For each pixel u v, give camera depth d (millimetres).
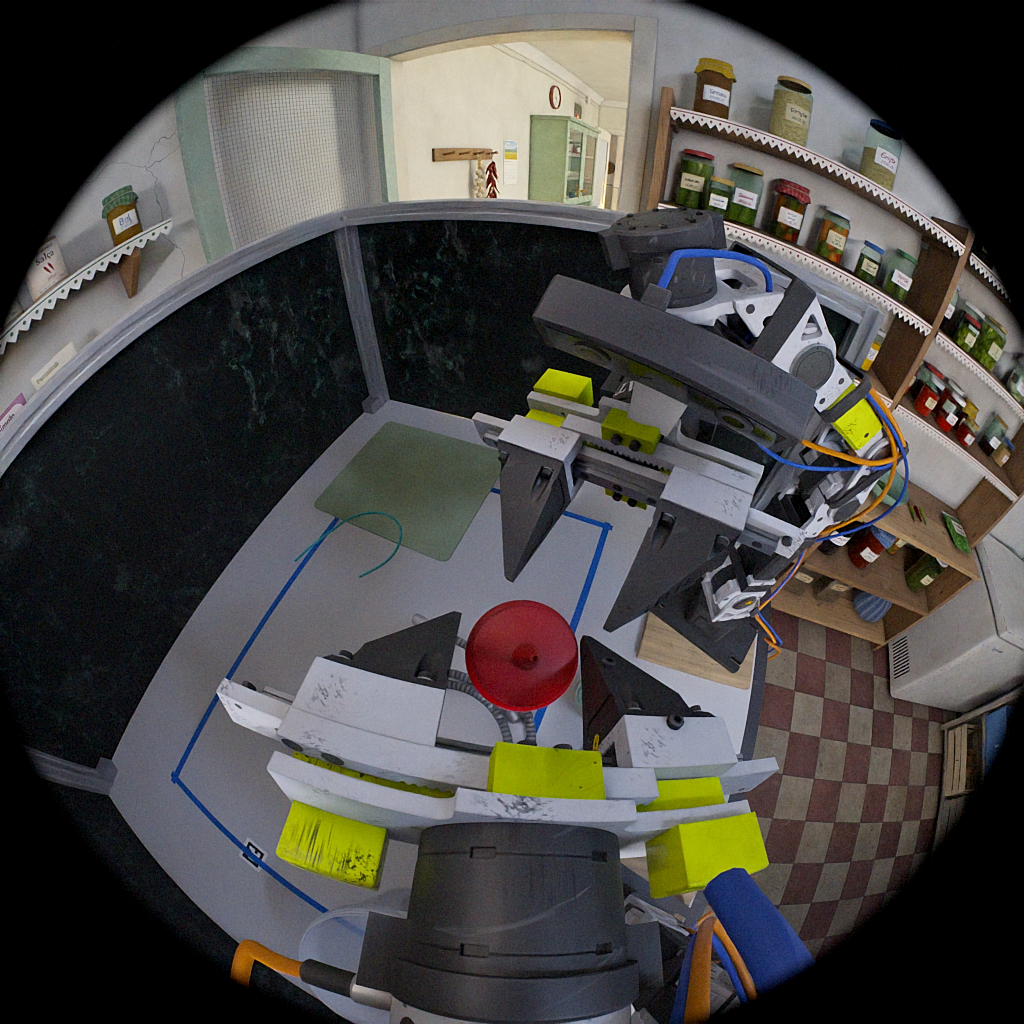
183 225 588
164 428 474
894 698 1190
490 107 1445
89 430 329
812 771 1072
